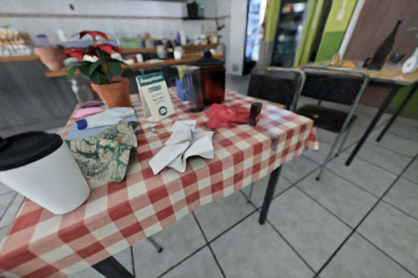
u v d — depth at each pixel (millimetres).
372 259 775
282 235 886
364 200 1050
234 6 4041
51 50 1665
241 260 794
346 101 929
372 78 1000
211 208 1048
